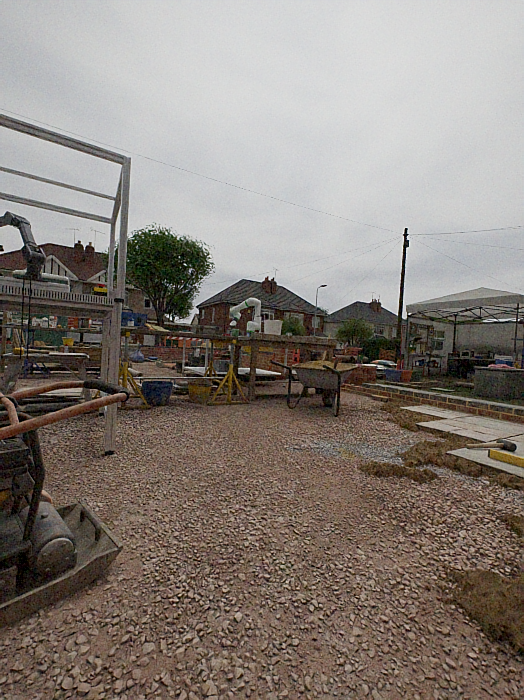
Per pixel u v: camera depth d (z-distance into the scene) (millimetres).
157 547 1012
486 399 5287
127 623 733
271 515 1239
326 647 705
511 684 647
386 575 945
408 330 10132
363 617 791
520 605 808
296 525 1180
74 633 702
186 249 18281
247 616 773
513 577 975
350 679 638
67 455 1742
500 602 818
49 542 815
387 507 1374
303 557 997
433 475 1716
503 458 1912
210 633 723
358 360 8456
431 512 1339
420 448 2112
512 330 10015
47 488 1355
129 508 1232
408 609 824
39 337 7792
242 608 798
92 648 671
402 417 3204
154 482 1474
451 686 633
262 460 1839
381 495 1479
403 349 10325
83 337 10790
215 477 1558
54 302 1610
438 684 637
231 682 620
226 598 822
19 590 790
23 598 728
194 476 1569
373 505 1382
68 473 1505
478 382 5753
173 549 1003
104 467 1609
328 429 2661
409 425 2868
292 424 2770
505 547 1120
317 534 1136
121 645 681
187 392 4201
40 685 594
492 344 10508
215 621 756
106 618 745
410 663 679
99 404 814
